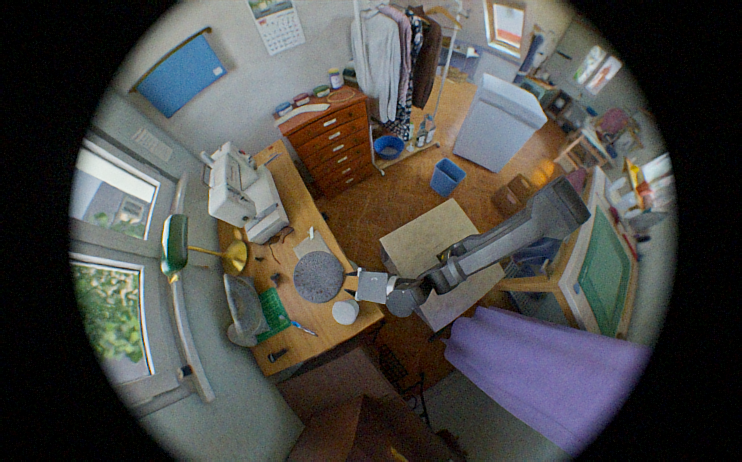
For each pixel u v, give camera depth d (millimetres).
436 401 698
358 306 467
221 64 329
